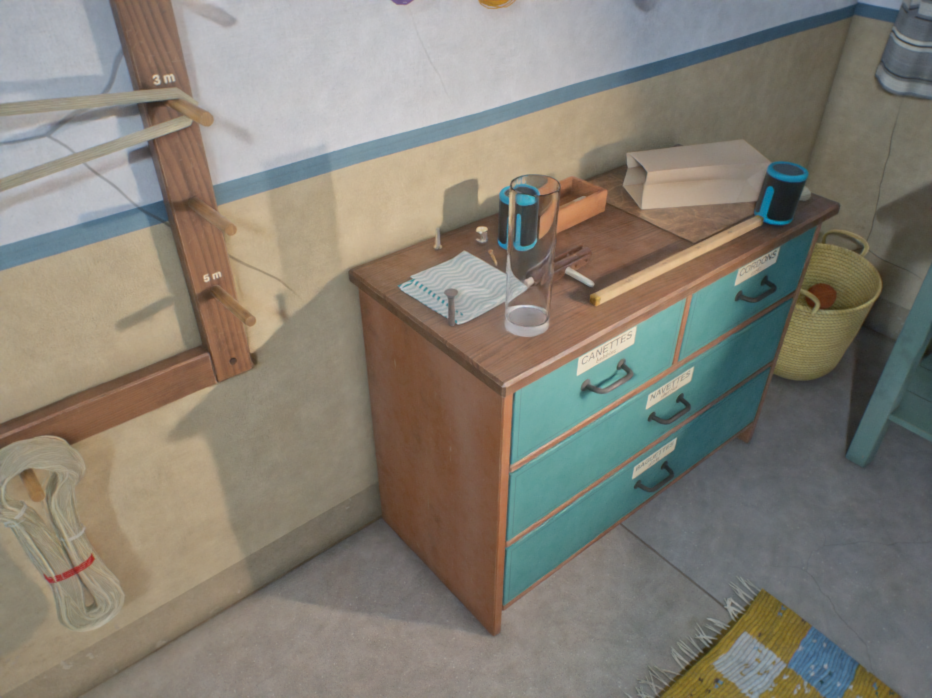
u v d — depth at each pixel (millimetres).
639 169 1669
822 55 2190
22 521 1098
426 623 1631
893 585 1719
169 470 1374
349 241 1388
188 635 1605
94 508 1307
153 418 1297
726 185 1613
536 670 1547
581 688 1517
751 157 1610
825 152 2416
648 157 1615
